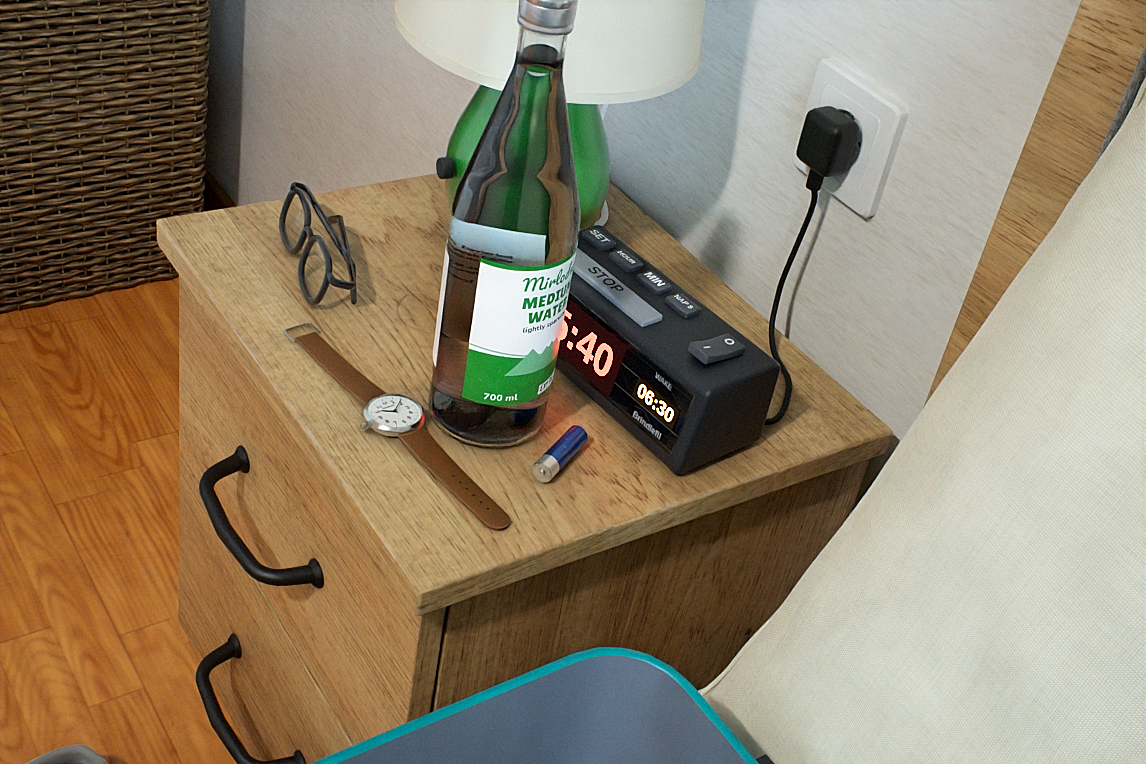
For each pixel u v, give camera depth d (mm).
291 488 998
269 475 1031
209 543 1190
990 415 636
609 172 1084
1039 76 874
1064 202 809
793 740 691
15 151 1749
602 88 947
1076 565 586
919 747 626
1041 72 872
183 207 1932
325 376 964
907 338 1010
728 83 1112
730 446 952
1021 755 589
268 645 1114
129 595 1526
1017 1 876
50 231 1839
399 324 1025
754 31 1075
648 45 948
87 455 1686
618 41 935
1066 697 577
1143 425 580
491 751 672
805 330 1098
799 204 1073
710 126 1141
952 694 619
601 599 953
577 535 878
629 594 969
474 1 928
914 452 675
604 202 1200
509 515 883
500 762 682
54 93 1736
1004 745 596
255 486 1062
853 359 1060
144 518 1619
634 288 981
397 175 1626
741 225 1135
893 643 649
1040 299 640
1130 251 618
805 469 979
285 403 938
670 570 980
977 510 626
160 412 1766
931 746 622
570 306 981
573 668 672
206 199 2140
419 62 1525
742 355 937
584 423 967
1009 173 907
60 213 1831
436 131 1526
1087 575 581
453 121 1490
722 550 1003
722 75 1116
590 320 968
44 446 1687
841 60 1007
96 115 1780
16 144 1745
